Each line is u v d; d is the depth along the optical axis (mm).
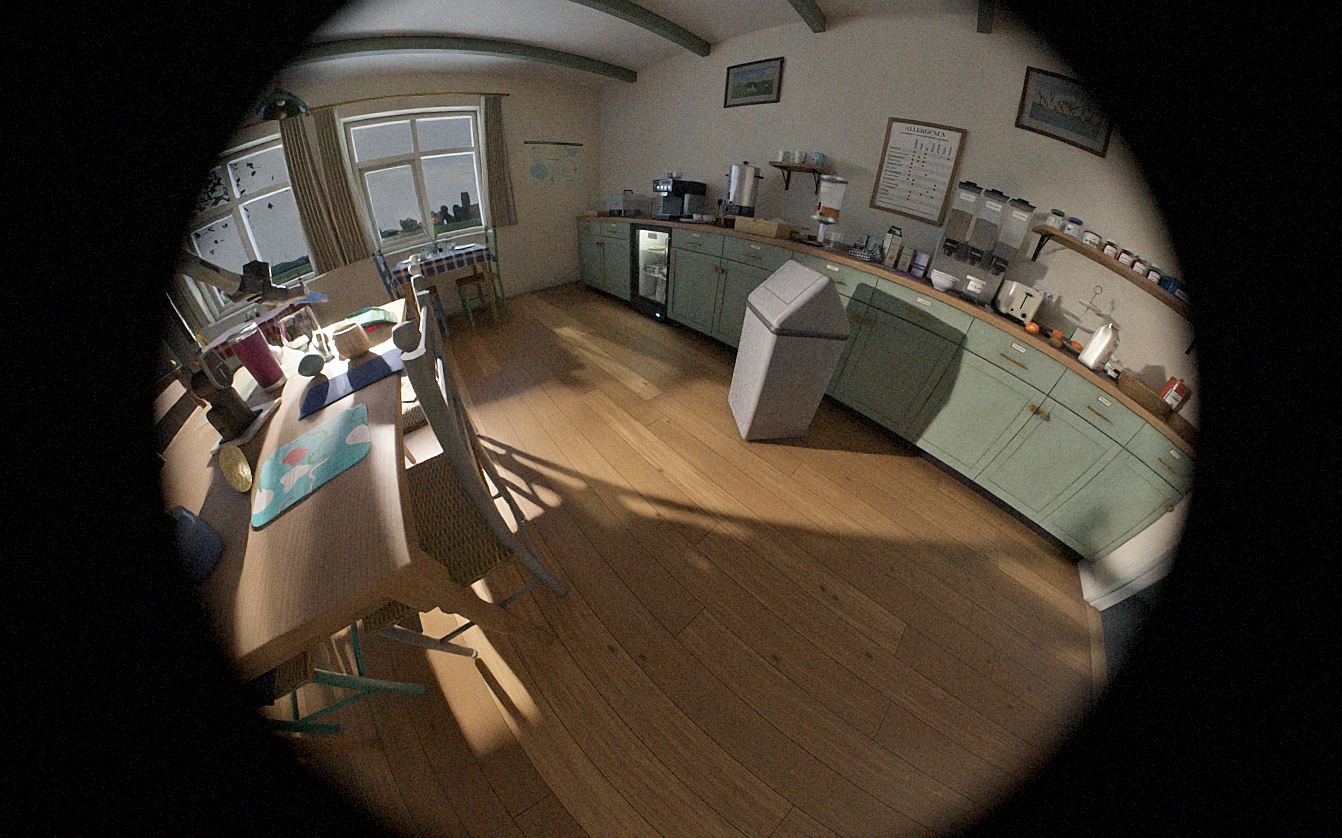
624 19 970
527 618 703
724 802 341
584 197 3009
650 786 375
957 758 298
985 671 481
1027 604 615
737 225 1608
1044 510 789
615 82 2080
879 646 647
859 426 1552
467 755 350
